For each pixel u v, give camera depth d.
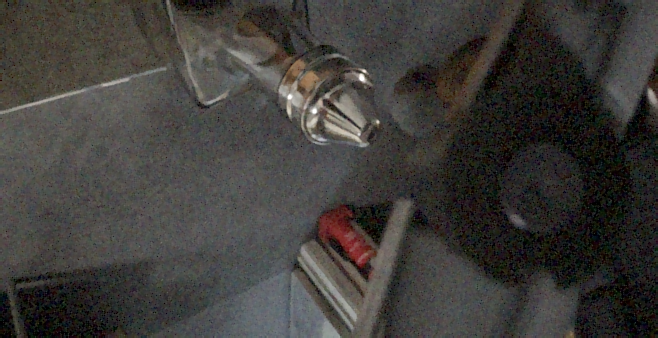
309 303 2.186
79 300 1.533
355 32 1.585
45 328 1.508
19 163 1.130
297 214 2.014
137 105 1.250
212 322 2.120
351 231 2.087
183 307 1.917
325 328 2.123
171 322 1.928
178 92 1.306
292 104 0.133
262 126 1.584
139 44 0.236
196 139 1.445
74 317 1.564
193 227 1.669
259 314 2.337
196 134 1.433
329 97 0.128
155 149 1.372
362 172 2.127
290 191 1.889
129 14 0.223
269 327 2.489
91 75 0.229
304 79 0.130
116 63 0.234
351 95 0.128
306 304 2.228
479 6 1.922
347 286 2.008
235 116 1.486
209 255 1.818
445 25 1.859
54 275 1.405
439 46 1.917
